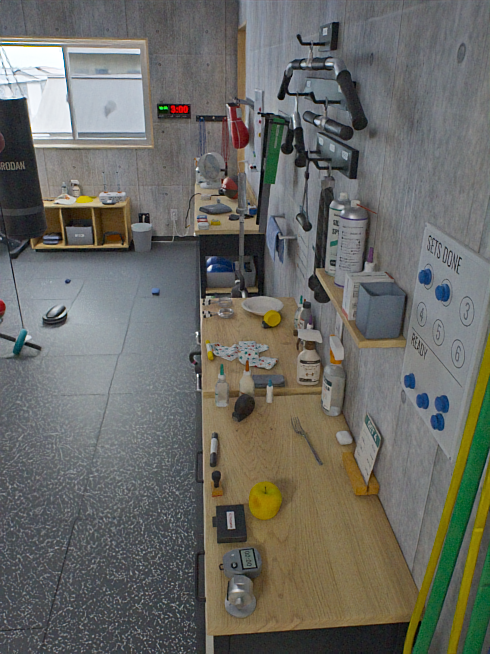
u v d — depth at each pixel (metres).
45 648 1.811
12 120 3.792
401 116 1.089
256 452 1.431
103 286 4.794
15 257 5.432
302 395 1.684
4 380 3.345
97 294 4.625
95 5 5.035
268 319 2.097
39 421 2.965
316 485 1.321
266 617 1.002
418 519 1.054
